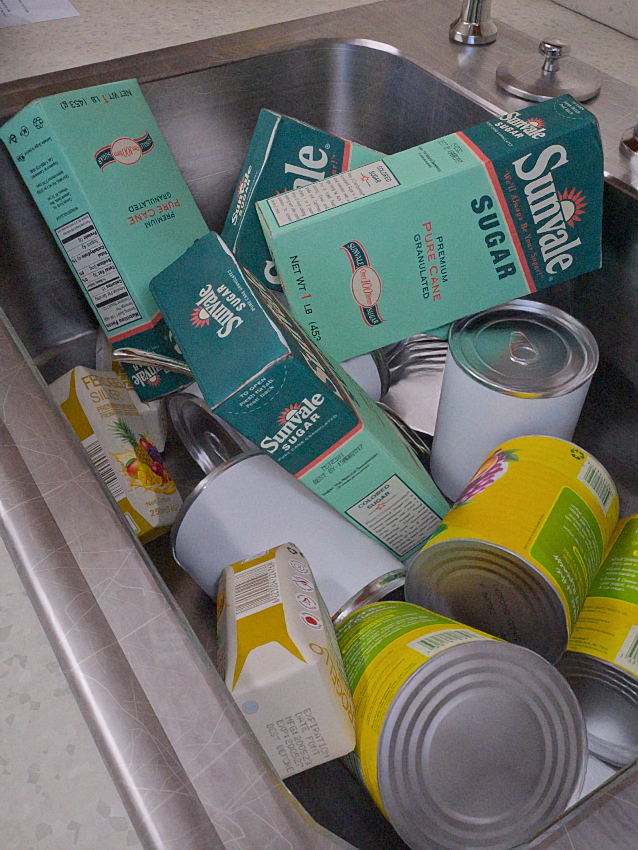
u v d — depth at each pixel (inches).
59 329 24.25
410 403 23.10
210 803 8.95
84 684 9.82
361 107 24.61
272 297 15.38
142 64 22.06
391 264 17.07
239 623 12.28
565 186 17.12
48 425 12.81
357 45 23.57
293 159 17.80
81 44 23.14
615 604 15.41
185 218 20.55
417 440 22.06
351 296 17.32
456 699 11.08
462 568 14.65
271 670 11.06
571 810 9.05
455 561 14.66
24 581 10.90
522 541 14.24
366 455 14.78
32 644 10.33
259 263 18.55
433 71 22.16
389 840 15.16
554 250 18.12
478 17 23.03
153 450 19.17
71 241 18.92
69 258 19.17
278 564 13.61
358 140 25.24
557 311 19.06
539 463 16.25
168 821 8.75
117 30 23.87
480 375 17.63
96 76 21.50
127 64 21.98
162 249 19.65
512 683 11.27
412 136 23.61
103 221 18.44
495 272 17.99
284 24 23.98
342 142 17.89
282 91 23.78
